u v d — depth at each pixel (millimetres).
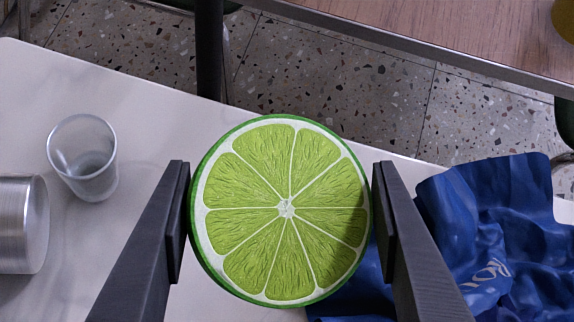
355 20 612
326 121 1374
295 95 1401
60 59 557
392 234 156
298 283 168
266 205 172
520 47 617
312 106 1391
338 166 182
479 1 643
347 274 173
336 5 619
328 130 185
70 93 540
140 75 1382
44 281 452
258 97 1387
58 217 480
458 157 1362
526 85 615
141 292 133
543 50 618
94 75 552
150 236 151
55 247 467
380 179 178
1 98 529
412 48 617
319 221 175
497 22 631
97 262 465
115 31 1436
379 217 172
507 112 1438
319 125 185
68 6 1457
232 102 1163
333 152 183
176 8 988
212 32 756
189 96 553
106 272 462
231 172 171
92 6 1465
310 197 177
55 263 460
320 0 620
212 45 778
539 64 608
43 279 452
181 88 1377
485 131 1404
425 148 1365
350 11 617
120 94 545
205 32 755
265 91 1398
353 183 182
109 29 1437
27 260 412
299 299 166
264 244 168
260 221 170
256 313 459
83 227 478
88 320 124
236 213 168
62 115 528
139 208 493
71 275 457
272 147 178
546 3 652
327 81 1430
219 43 786
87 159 509
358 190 182
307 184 178
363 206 181
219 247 164
